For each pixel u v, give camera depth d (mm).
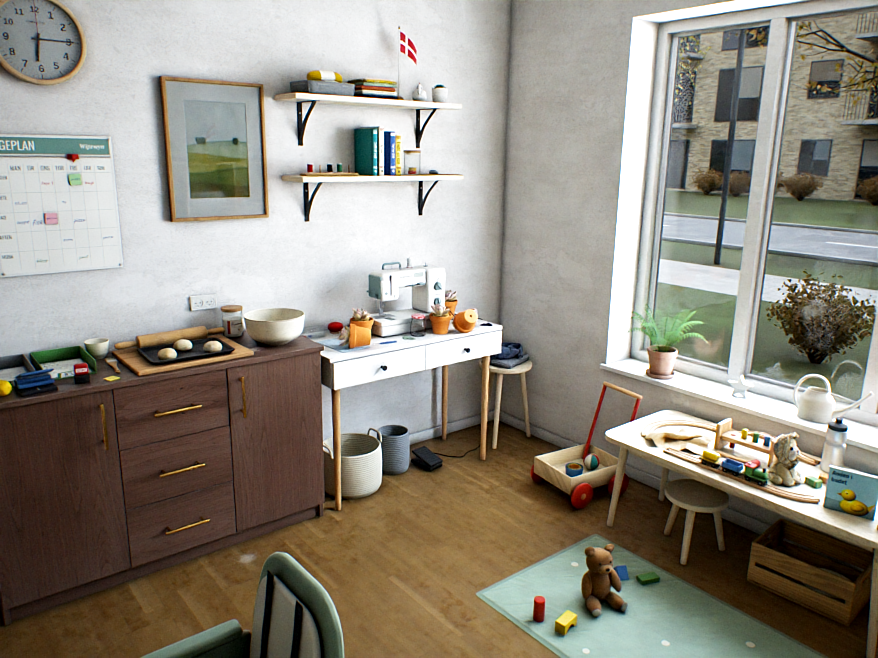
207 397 2648
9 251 2502
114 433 2457
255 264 3115
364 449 3500
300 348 2865
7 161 2443
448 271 3833
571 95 3506
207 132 2852
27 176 2490
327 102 3092
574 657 2265
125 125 2669
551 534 3005
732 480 2558
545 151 3692
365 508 3198
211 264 2989
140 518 2578
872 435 2710
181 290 2931
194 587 2603
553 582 2659
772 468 2551
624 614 2481
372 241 3481
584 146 3488
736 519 3109
